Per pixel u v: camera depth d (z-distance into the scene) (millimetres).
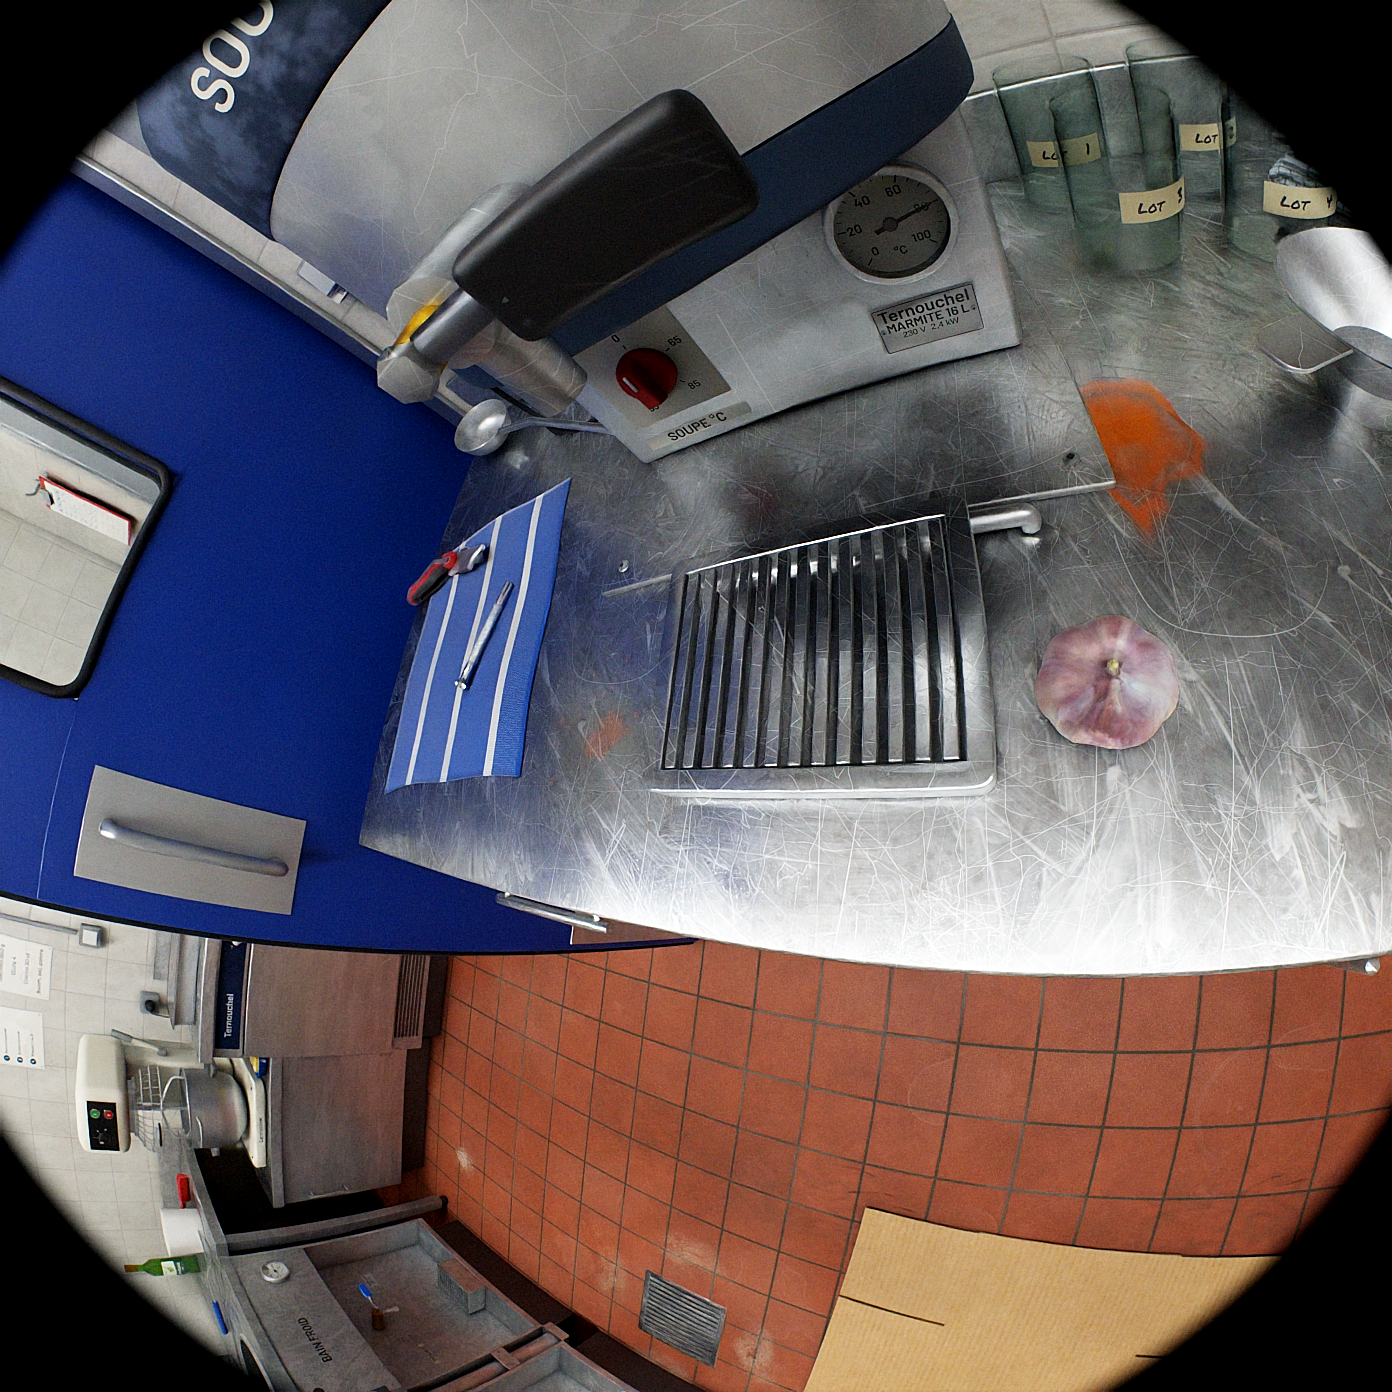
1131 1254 443
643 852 302
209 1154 1114
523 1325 833
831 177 118
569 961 1400
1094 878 171
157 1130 985
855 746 245
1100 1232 503
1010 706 214
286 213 115
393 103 79
